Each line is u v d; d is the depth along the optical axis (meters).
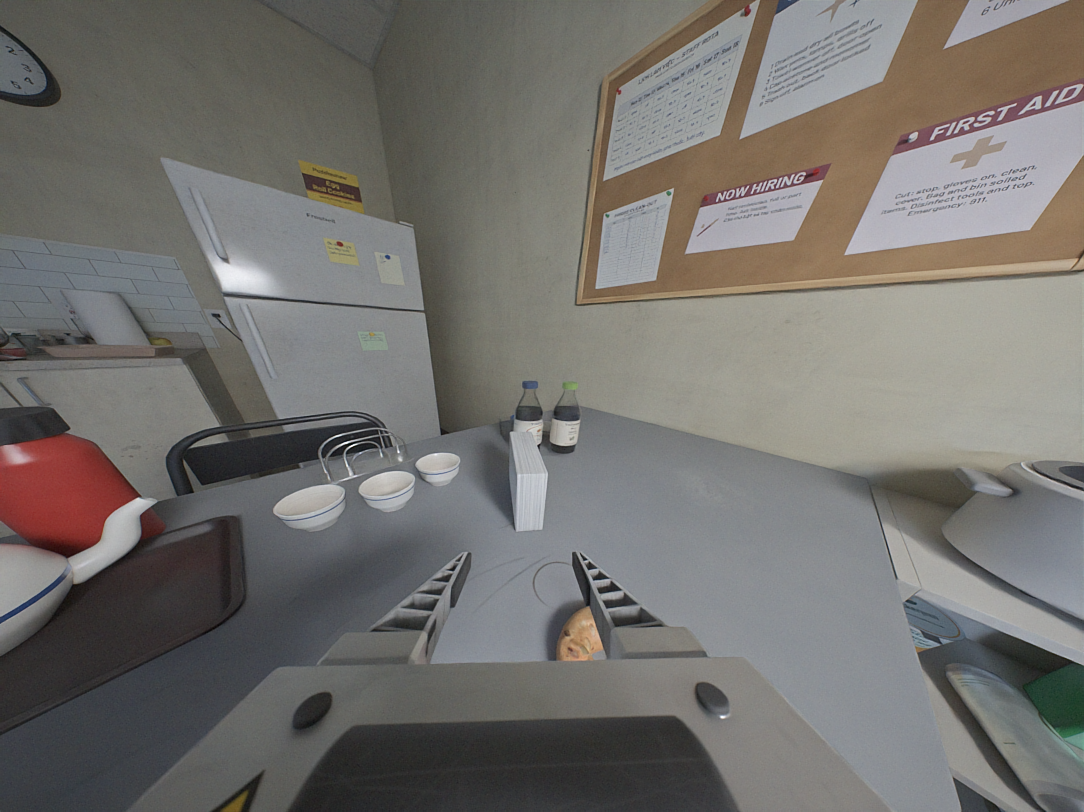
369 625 0.235
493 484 0.462
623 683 0.059
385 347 1.274
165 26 0.995
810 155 0.465
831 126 0.442
